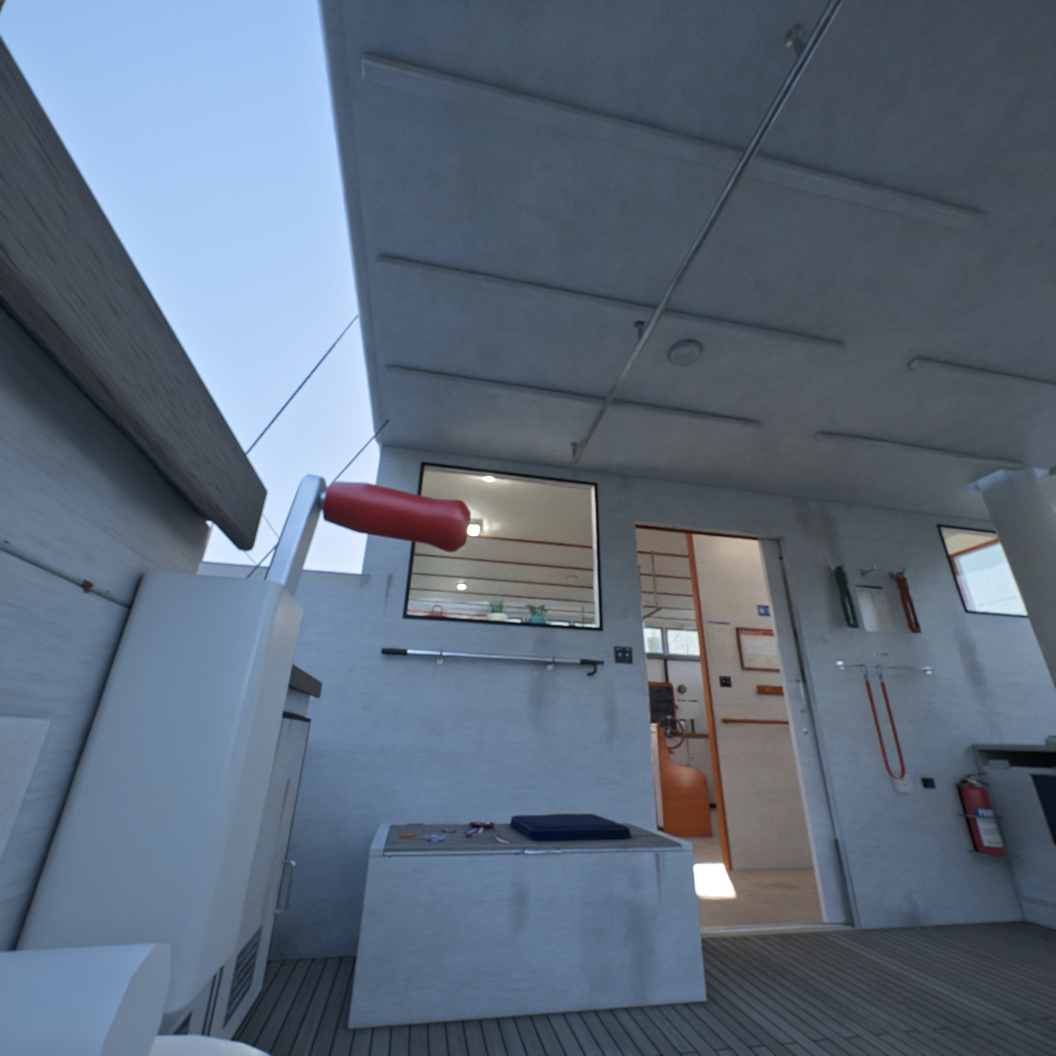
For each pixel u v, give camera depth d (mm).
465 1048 1374
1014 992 1768
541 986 1581
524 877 1684
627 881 1742
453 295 1865
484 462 2913
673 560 5534
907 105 1287
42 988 78
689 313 1920
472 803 2230
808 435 2650
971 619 3203
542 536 4970
